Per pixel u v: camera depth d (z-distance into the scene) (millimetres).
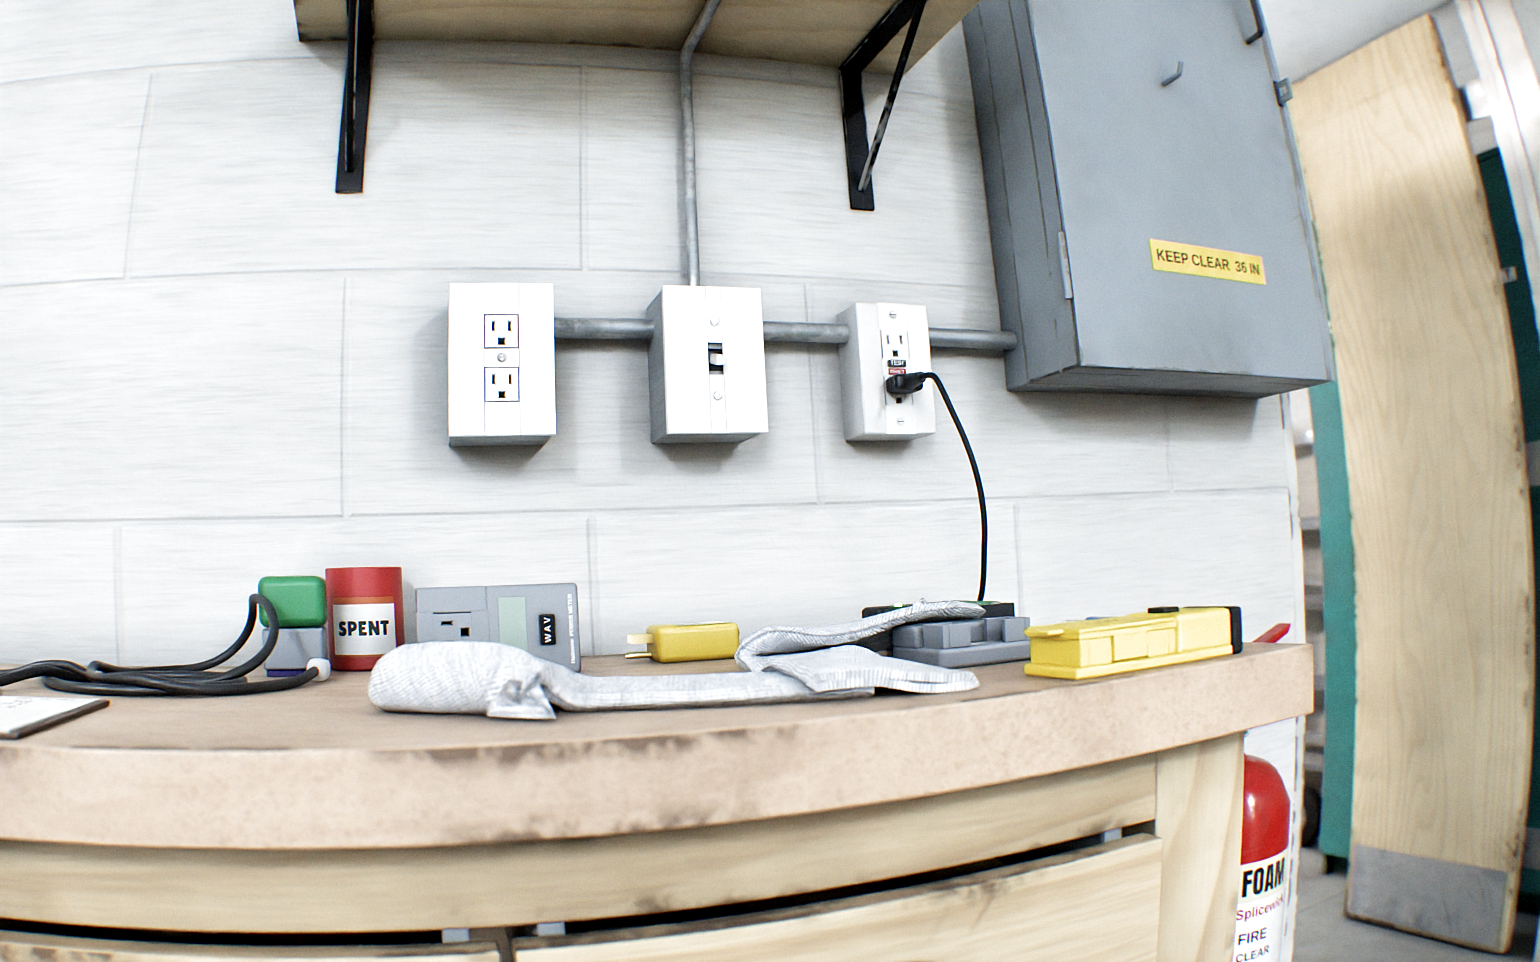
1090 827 491
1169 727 476
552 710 485
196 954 350
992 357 984
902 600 930
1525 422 1806
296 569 780
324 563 787
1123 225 895
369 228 822
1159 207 912
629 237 889
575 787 391
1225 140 955
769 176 934
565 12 830
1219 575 1047
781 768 416
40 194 732
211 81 788
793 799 416
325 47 822
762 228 926
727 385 829
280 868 379
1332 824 2366
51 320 730
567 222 874
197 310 772
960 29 1019
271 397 786
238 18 799
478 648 467
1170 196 919
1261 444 1086
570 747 392
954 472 958
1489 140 2183
